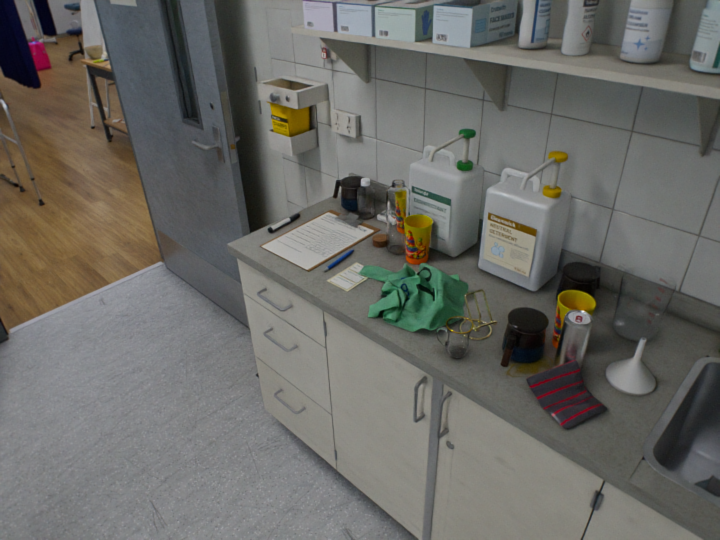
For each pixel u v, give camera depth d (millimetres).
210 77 2039
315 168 2150
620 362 1145
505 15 1251
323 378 1675
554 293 1417
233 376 2490
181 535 1841
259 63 2126
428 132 1663
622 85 1202
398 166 1816
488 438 1215
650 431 1028
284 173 2321
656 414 1062
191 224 2743
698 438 1275
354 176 1863
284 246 1677
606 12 1162
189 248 2895
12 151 5284
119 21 2390
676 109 1143
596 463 978
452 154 1495
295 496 1953
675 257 1276
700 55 941
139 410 2335
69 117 6177
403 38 1294
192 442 2178
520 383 1153
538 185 1341
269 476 2029
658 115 1174
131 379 2500
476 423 1224
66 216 3983
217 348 2660
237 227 2390
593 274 1304
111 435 2224
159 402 2371
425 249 1539
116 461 2112
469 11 1163
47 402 2395
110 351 2673
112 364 2592
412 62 1595
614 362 1175
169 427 2249
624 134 1244
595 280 1297
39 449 2174
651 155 1220
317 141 2060
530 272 1397
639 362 1110
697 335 1252
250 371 2513
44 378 2527
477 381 1164
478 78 1304
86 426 2269
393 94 1700
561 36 1254
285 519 1877
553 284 1451
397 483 1615
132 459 2118
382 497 1728
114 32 2473
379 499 1750
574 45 1083
